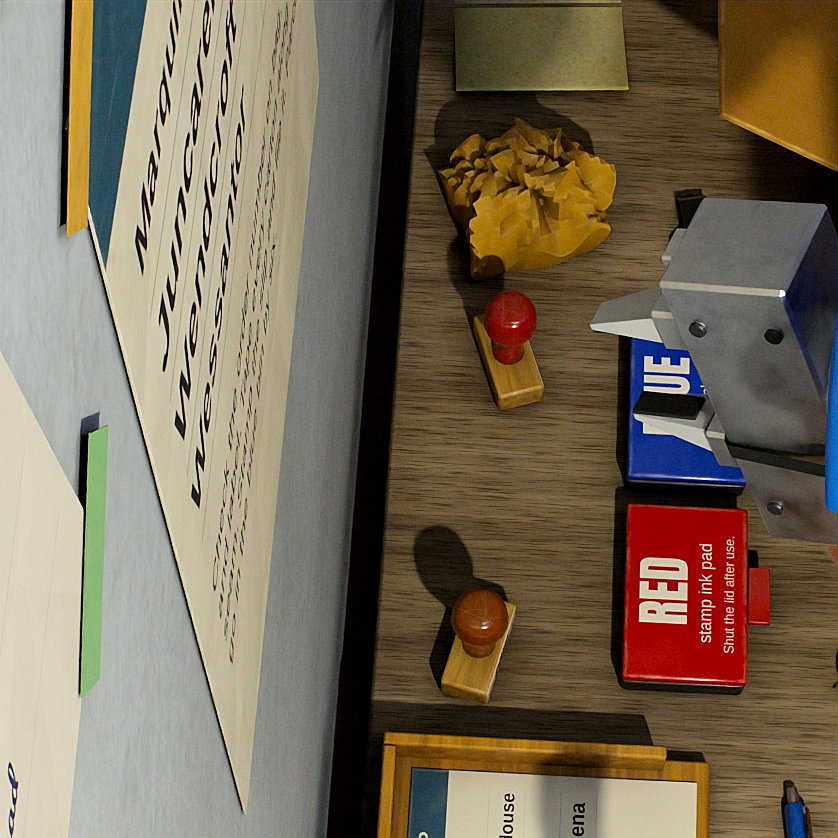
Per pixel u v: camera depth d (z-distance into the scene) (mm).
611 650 1173
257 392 702
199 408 565
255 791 776
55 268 378
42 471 369
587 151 1306
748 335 721
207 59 543
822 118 1155
